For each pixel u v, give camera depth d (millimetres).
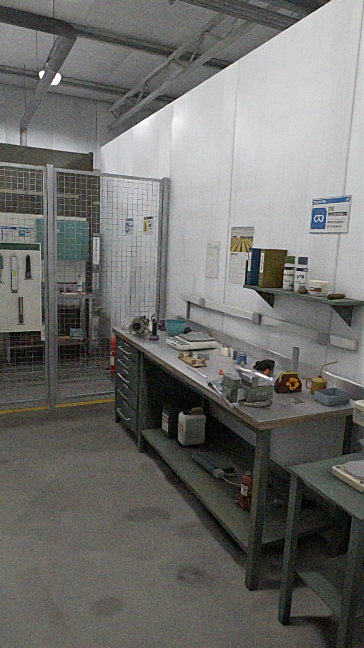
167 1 7074
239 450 3286
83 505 2867
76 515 2761
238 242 3349
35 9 7501
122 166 5732
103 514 2783
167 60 8770
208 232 3767
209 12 7354
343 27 2367
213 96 3608
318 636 1974
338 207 2440
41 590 2163
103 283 6742
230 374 2202
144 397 3531
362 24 2255
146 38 8395
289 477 2912
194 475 2904
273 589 2233
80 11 7503
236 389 2146
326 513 2549
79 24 7960
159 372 3609
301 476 1850
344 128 2387
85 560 2378
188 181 4066
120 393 3840
